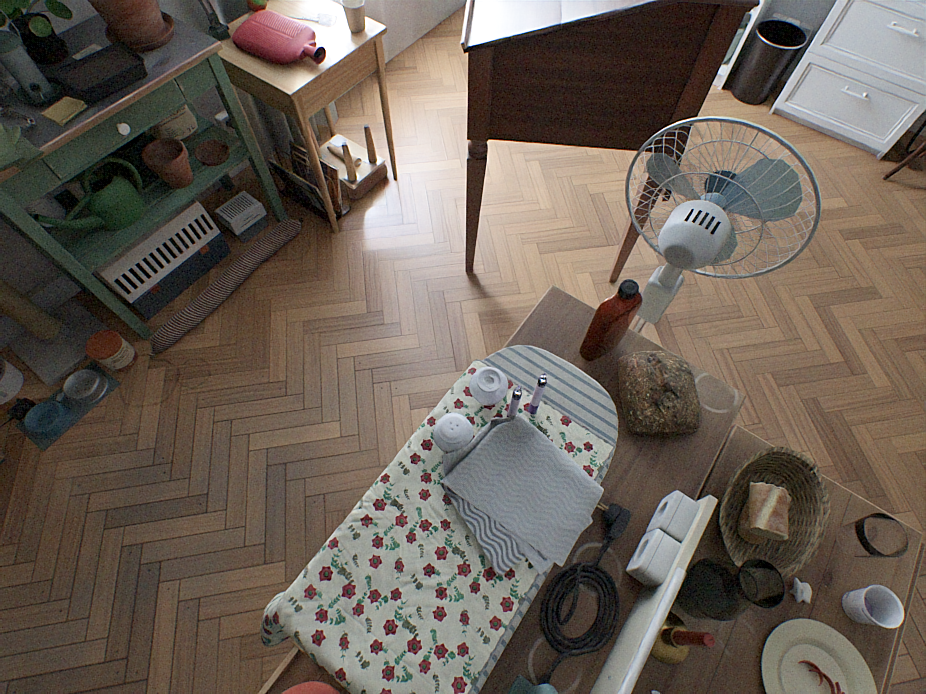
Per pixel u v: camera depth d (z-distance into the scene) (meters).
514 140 1.544
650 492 0.897
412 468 0.816
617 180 2.454
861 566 0.952
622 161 2.517
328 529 1.658
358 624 0.709
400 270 2.163
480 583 0.739
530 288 2.137
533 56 1.313
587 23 1.215
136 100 1.463
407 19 2.704
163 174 1.735
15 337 1.935
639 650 0.672
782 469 1.003
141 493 1.696
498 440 0.820
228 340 1.980
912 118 2.358
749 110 2.732
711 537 0.969
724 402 0.984
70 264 1.570
